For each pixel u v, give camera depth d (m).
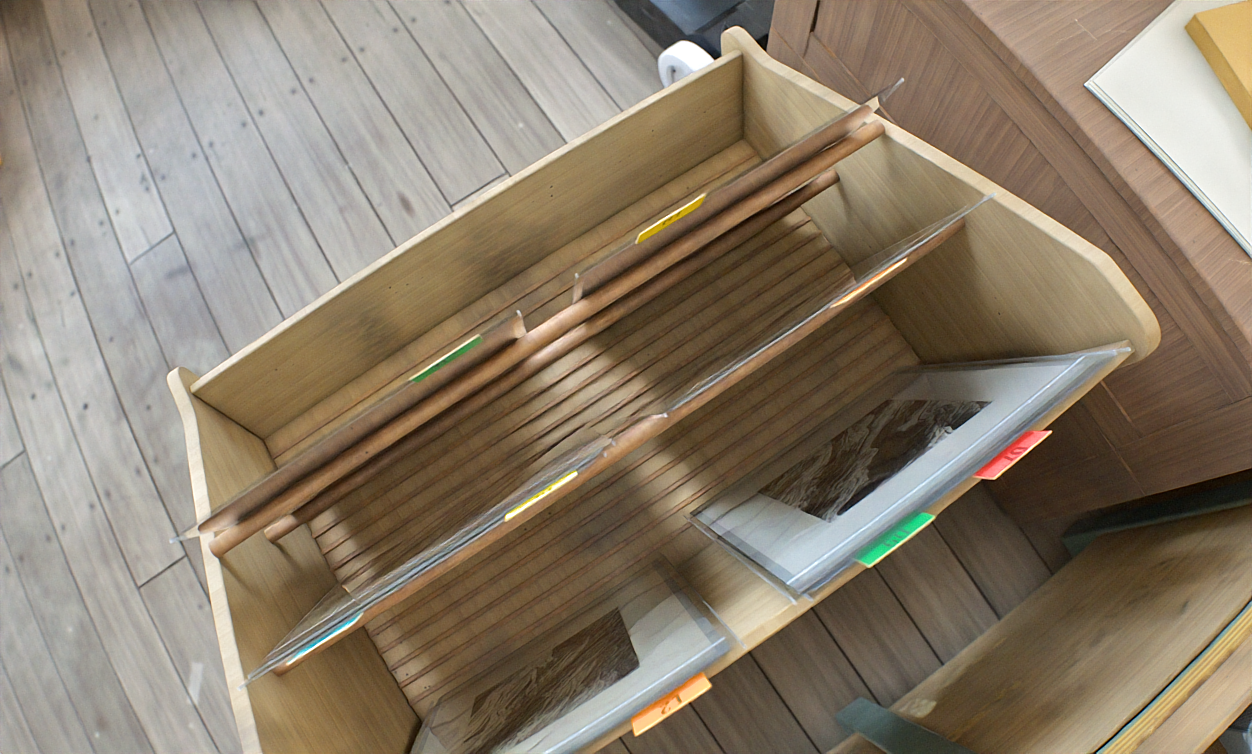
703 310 1.071
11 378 1.667
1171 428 0.896
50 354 1.679
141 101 1.857
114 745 1.443
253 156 1.795
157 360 1.667
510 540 0.998
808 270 1.082
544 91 1.813
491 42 1.857
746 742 1.437
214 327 1.683
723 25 1.601
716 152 1.125
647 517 1.002
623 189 1.072
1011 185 0.943
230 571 0.721
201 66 1.877
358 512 1.011
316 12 1.905
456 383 0.743
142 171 1.799
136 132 1.832
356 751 0.727
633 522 1.001
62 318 1.702
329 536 1.003
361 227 1.735
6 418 1.640
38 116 1.868
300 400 1.020
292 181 1.773
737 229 0.940
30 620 1.514
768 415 1.032
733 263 1.083
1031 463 1.285
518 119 1.794
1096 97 0.765
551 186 0.983
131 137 1.829
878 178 0.878
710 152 1.117
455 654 0.958
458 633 0.969
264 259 1.722
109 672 1.485
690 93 0.990
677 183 1.121
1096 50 0.781
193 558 1.549
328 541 1.002
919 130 1.052
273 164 1.787
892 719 1.196
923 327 0.987
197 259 1.729
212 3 1.934
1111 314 0.646
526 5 1.883
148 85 1.870
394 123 1.803
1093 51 0.781
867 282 0.633
